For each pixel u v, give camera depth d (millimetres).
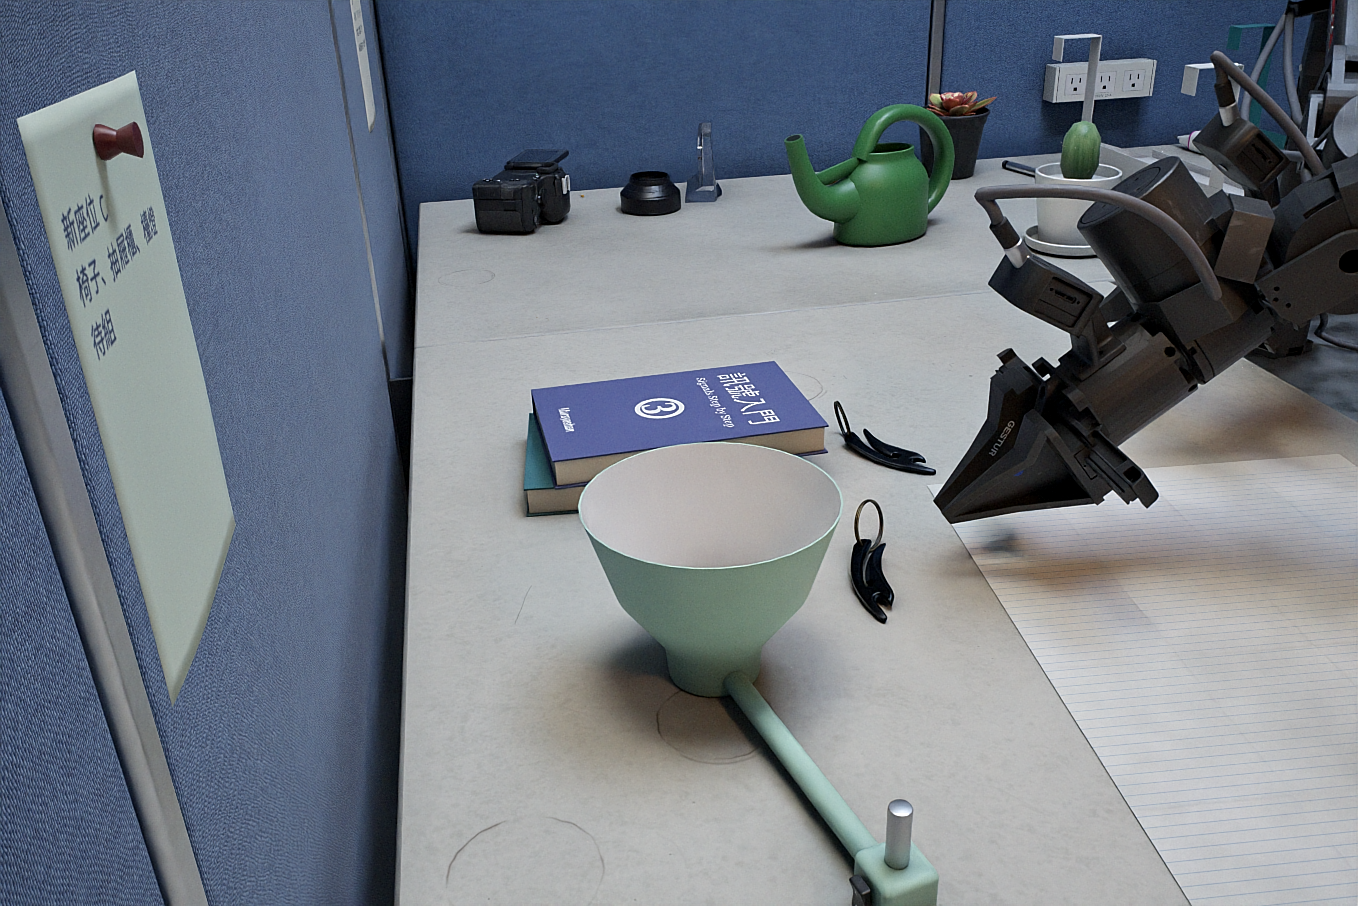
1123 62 1680
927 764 543
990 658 616
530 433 841
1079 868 484
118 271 293
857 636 638
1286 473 790
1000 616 650
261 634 415
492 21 1524
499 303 1178
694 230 1404
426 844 508
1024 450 640
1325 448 824
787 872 487
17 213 234
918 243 1322
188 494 334
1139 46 1707
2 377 222
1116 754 544
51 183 254
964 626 643
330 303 719
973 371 974
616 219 1463
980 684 596
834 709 582
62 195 260
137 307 306
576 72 1571
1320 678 590
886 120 1281
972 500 663
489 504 790
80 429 256
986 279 1195
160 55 365
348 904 532
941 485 791
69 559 241
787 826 511
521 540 745
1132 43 1703
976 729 565
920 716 575
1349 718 562
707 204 1517
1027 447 636
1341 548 701
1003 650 622
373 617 754
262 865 377
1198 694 582
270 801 399
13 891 198
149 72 350
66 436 241
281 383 514
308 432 574
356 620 670
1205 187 1342
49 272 248
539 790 537
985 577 686
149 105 345
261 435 456
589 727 576
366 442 833
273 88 589
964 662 613
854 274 1225
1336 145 723
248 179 491
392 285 1280
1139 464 811
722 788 534
